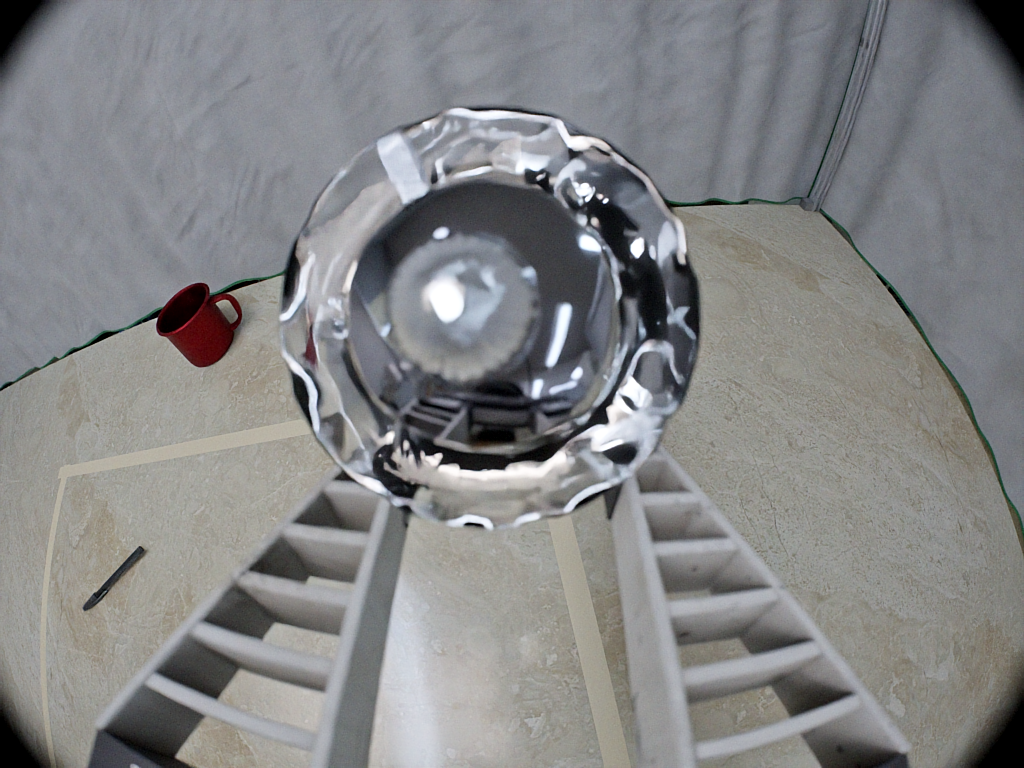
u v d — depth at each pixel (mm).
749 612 53
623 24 349
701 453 365
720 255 515
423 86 387
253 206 456
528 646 286
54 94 209
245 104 352
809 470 342
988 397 311
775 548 307
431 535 342
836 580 280
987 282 283
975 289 307
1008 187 208
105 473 384
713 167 534
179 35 245
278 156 422
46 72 179
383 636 59
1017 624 178
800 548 303
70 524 340
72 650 247
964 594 231
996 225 246
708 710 241
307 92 358
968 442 324
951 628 216
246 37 288
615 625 290
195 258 488
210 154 374
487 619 300
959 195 296
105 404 448
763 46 364
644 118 468
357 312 58
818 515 317
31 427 437
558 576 316
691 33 363
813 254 516
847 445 351
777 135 487
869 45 310
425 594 314
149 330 525
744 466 353
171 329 439
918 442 338
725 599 52
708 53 380
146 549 331
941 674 193
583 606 301
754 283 483
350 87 370
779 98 435
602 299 55
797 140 485
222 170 397
